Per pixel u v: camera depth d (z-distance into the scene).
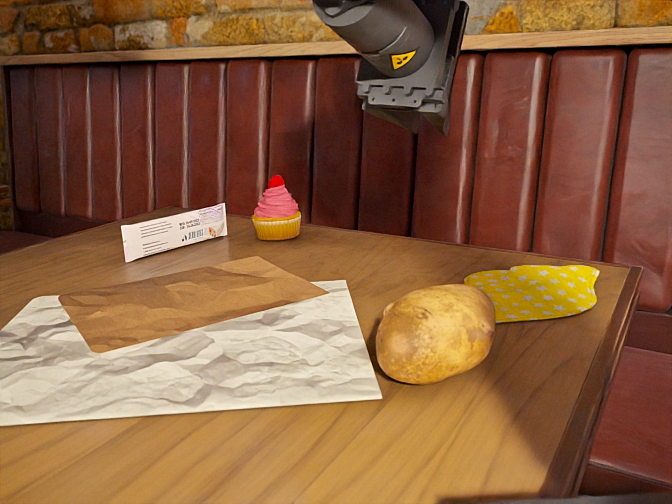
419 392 0.418
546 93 1.191
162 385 0.433
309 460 0.349
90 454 0.360
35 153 2.004
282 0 1.586
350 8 0.426
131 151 1.762
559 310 0.541
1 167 2.415
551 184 1.184
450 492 0.321
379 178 1.368
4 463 0.354
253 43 1.666
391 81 0.520
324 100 1.418
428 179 1.315
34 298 0.603
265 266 0.683
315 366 0.455
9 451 0.365
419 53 0.492
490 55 1.219
